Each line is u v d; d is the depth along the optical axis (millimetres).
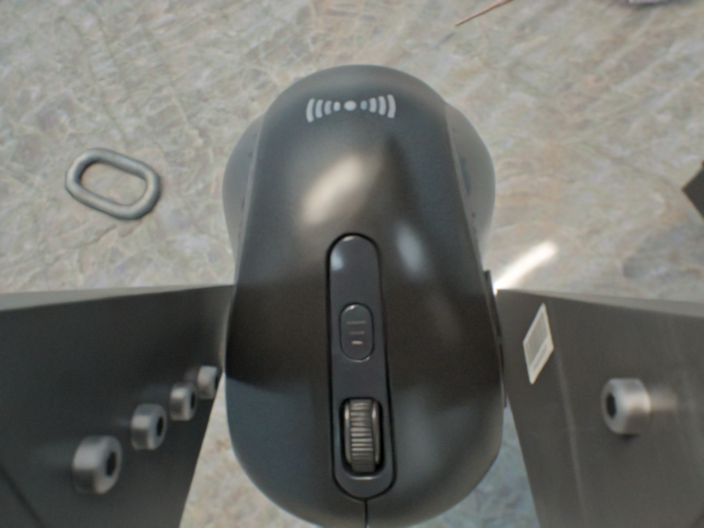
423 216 110
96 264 294
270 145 119
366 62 297
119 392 72
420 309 111
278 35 317
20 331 51
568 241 242
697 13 264
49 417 56
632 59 263
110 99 330
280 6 324
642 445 62
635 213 240
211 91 315
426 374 113
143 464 80
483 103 274
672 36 263
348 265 109
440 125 121
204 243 283
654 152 246
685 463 54
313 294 110
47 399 55
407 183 110
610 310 70
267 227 114
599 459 73
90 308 64
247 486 239
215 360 118
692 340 53
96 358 65
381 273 112
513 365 115
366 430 113
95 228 302
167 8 345
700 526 52
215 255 279
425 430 116
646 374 61
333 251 109
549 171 254
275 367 115
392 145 112
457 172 119
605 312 72
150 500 83
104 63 341
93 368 65
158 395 85
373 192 109
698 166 240
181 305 95
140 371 78
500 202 255
